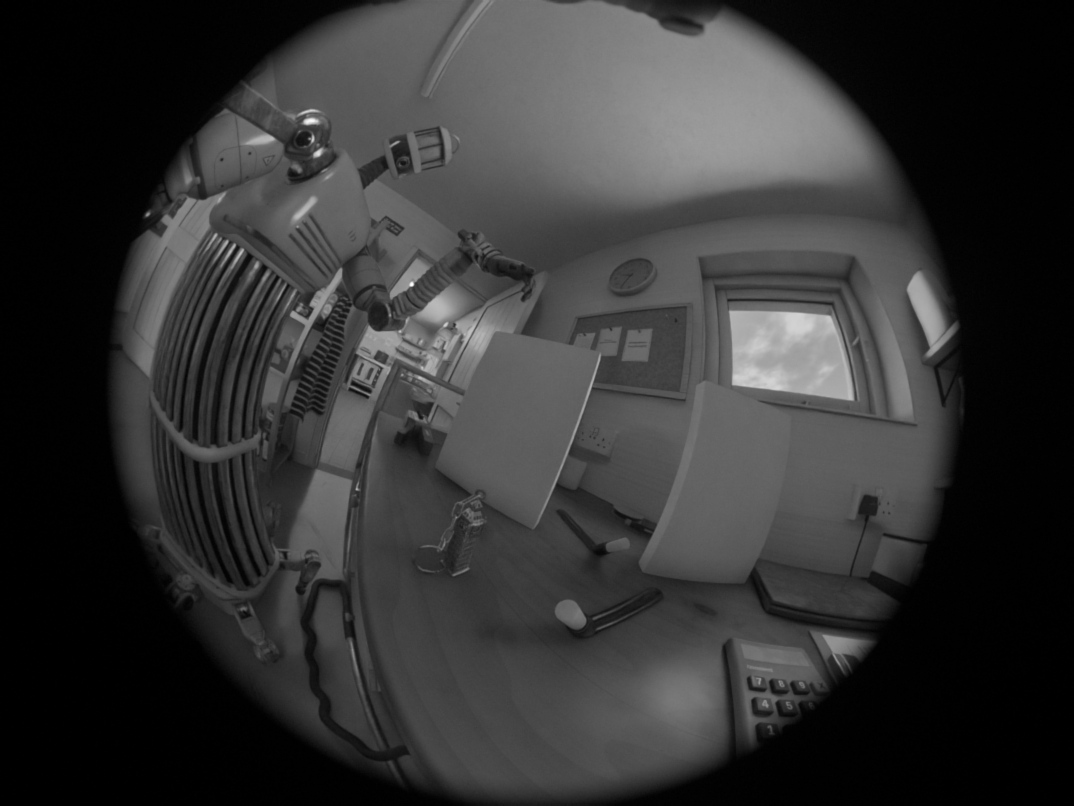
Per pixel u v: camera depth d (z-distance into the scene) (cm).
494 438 30.2
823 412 16.5
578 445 65.0
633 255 89.1
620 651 5.4
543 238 122.6
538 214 103.0
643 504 45.0
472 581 11.0
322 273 25.0
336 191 14.4
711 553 14.9
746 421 19.1
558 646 6.1
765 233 34.5
